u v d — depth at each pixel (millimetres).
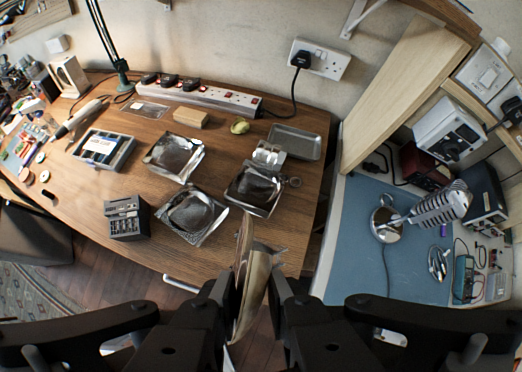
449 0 67
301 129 555
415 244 434
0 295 519
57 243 770
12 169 363
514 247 478
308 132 511
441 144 239
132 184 417
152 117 512
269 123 549
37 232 630
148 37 473
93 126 477
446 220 257
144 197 408
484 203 401
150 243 367
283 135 518
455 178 569
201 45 490
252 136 519
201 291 75
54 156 415
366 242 423
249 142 509
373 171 510
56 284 773
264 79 570
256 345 839
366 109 431
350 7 286
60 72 455
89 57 559
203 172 454
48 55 518
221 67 560
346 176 499
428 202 287
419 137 267
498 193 372
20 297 611
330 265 393
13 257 463
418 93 230
